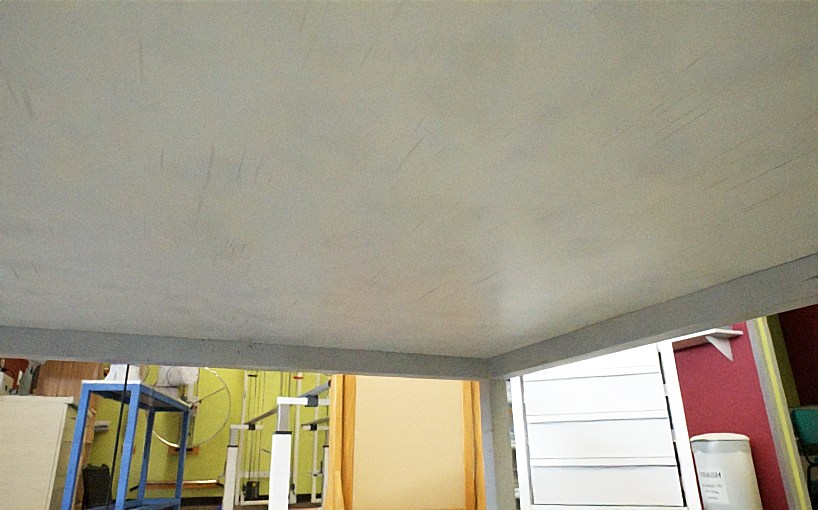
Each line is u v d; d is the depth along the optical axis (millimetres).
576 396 1799
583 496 1704
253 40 328
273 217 563
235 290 797
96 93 373
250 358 1122
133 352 1042
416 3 304
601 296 848
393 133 423
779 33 328
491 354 1291
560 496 1730
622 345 960
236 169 471
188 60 344
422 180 494
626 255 680
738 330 3347
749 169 482
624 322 950
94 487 4695
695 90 378
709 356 3507
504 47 337
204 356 1089
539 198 530
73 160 454
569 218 575
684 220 583
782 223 593
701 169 481
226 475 4709
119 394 3588
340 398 2321
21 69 349
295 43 331
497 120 408
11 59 341
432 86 371
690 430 3572
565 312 936
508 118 406
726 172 487
